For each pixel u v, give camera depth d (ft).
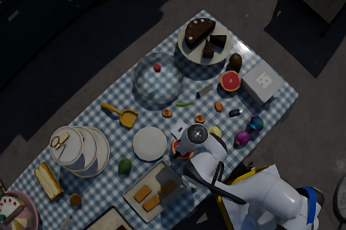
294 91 4.284
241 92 4.324
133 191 3.984
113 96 4.416
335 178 6.092
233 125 4.188
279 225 2.334
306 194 2.287
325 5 6.671
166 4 7.716
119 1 7.858
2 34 5.605
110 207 3.879
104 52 7.375
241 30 7.354
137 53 7.302
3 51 6.076
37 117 6.977
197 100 4.324
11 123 6.980
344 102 6.631
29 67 7.435
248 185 2.407
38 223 3.899
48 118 6.948
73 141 3.389
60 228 3.720
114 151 4.176
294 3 7.599
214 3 7.653
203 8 7.614
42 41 7.129
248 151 4.079
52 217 3.925
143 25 7.544
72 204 3.789
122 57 7.295
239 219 4.372
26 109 7.064
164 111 4.259
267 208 2.273
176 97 4.355
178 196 3.948
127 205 3.945
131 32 7.501
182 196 3.945
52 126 6.881
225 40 4.036
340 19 7.414
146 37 7.425
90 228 3.849
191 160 2.826
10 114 7.059
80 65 7.313
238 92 4.326
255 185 2.363
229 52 4.206
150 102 4.355
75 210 3.949
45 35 7.071
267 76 4.065
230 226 5.338
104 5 7.854
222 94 4.330
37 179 4.105
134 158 4.132
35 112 7.020
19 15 5.643
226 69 4.442
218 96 4.325
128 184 4.031
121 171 3.915
